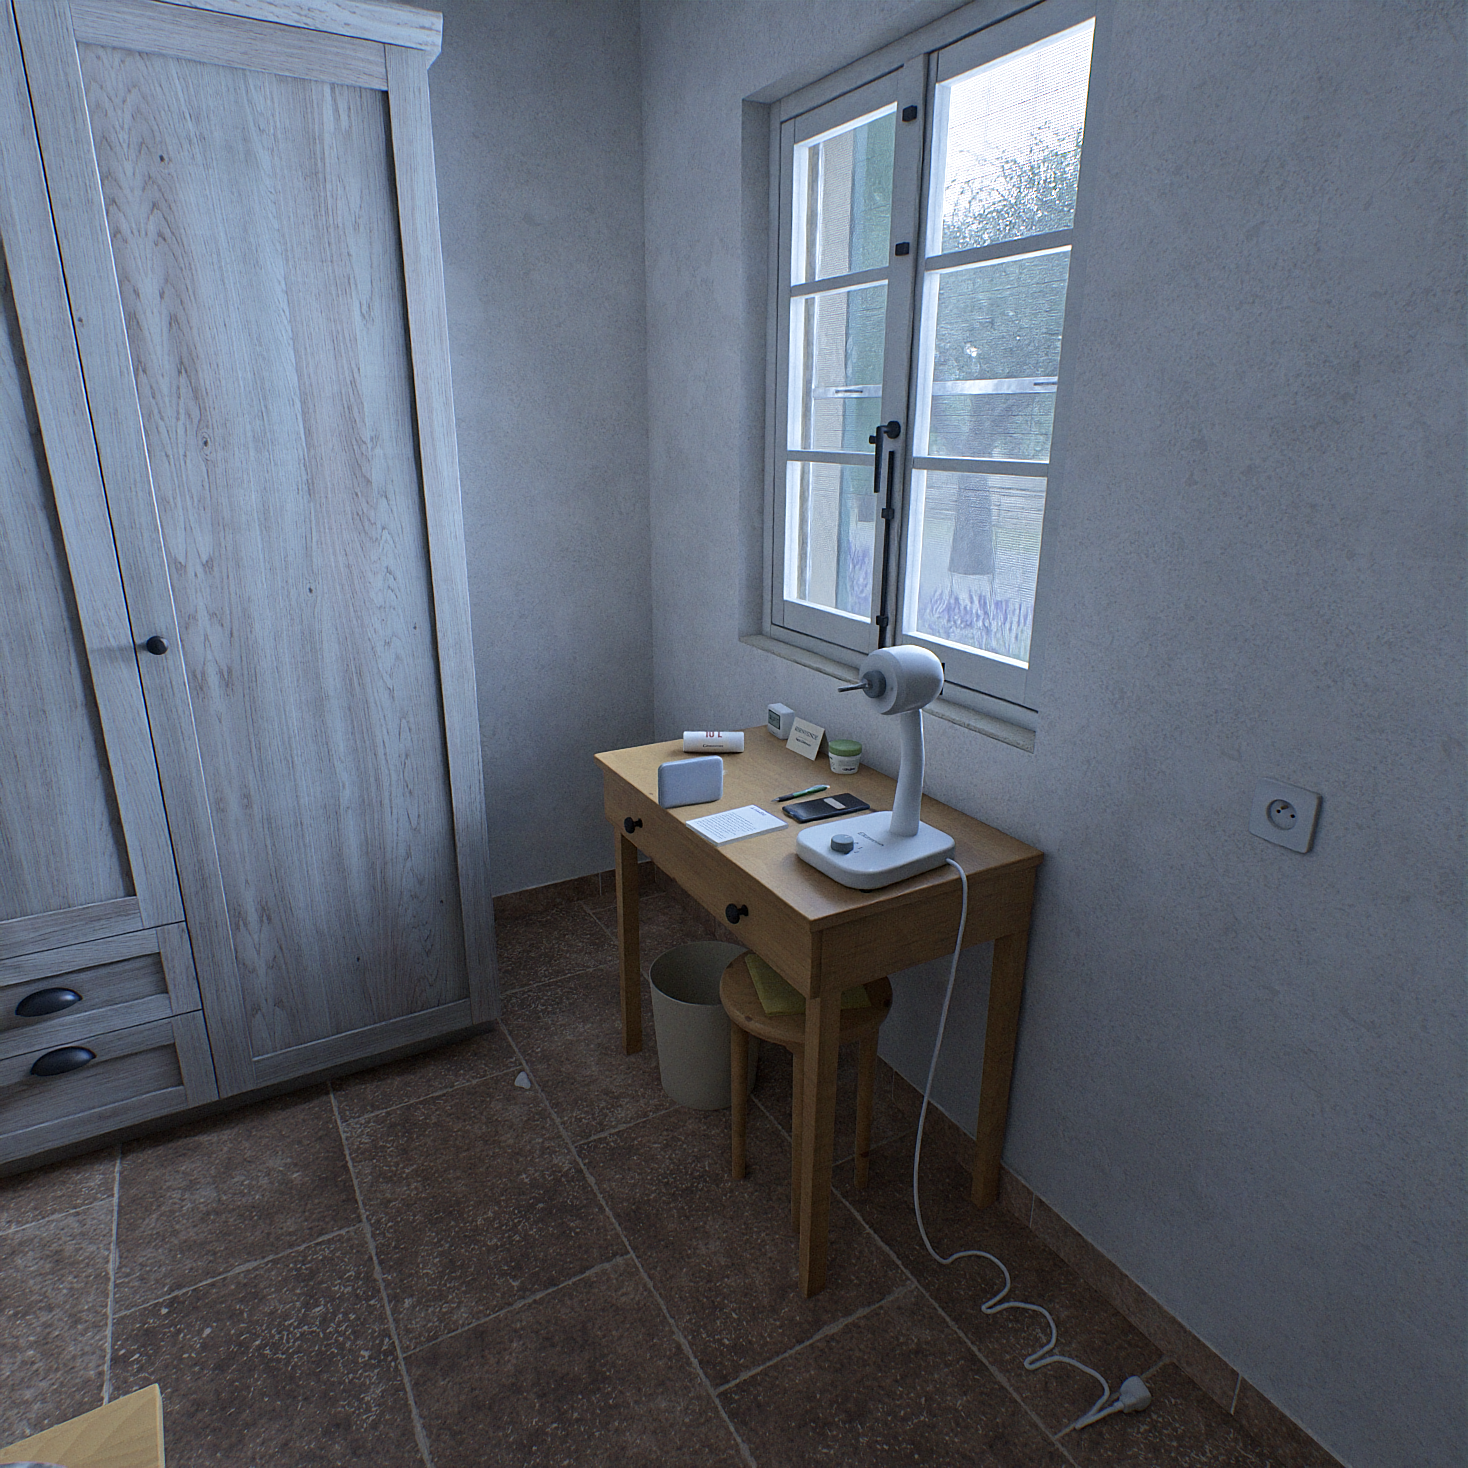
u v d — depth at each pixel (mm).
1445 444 1037
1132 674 1428
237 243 1626
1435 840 1103
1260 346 1193
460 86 2255
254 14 1546
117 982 1847
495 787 2775
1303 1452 1359
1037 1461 1391
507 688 2713
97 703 1699
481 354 2438
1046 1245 1757
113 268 1547
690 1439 1418
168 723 1763
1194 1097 1443
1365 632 1136
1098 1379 1508
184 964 1892
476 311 2405
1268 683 1248
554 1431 1428
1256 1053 1342
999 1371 1523
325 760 1928
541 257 2447
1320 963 1243
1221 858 1345
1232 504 1255
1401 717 1115
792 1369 1524
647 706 2953
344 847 1995
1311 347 1141
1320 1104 1272
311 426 1756
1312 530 1171
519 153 2357
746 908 1578
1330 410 1133
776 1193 1871
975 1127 1906
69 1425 973
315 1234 1771
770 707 2191
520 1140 2005
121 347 1580
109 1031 1856
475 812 2110
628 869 2128
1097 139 1427
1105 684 1473
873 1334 1583
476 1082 2180
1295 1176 1318
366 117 1669
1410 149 1025
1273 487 1205
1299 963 1268
